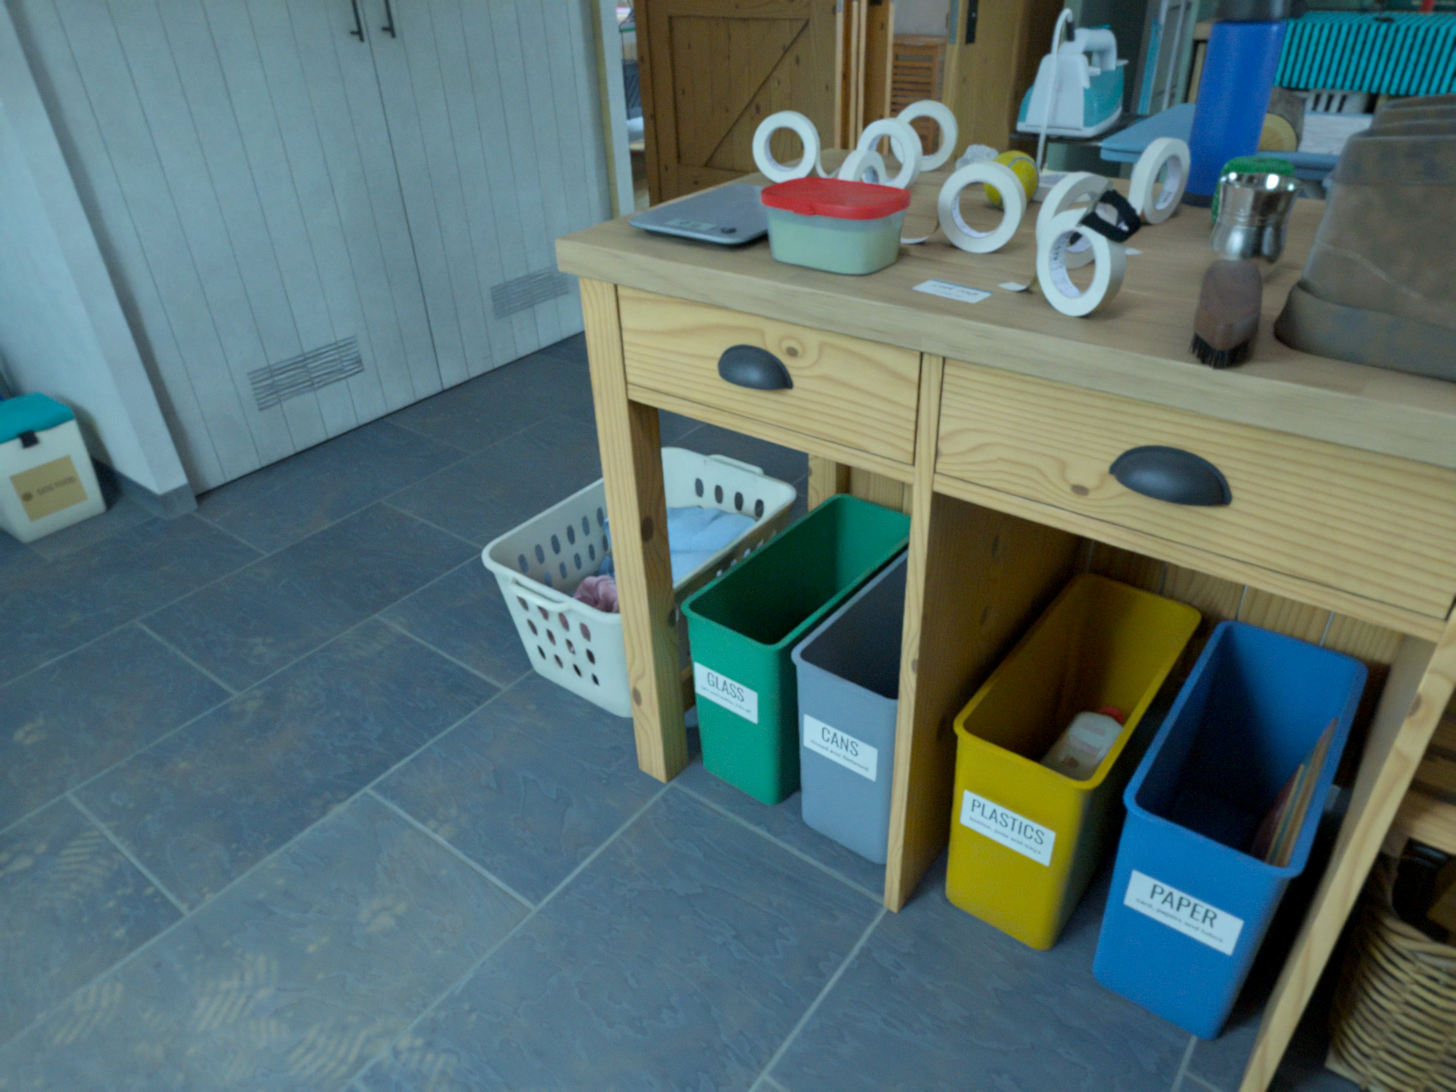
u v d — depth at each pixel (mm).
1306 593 829
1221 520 844
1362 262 740
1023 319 876
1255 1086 1116
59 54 1981
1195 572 1469
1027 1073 1191
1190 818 1506
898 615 1597
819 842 1498
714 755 1591
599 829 1536
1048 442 910
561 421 2805
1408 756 837
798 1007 1273
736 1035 1244
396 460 2634
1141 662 1504
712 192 1249
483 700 1801
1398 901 1294
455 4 2638
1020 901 1299
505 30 2785
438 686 1839
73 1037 1273
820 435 1074
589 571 1971
